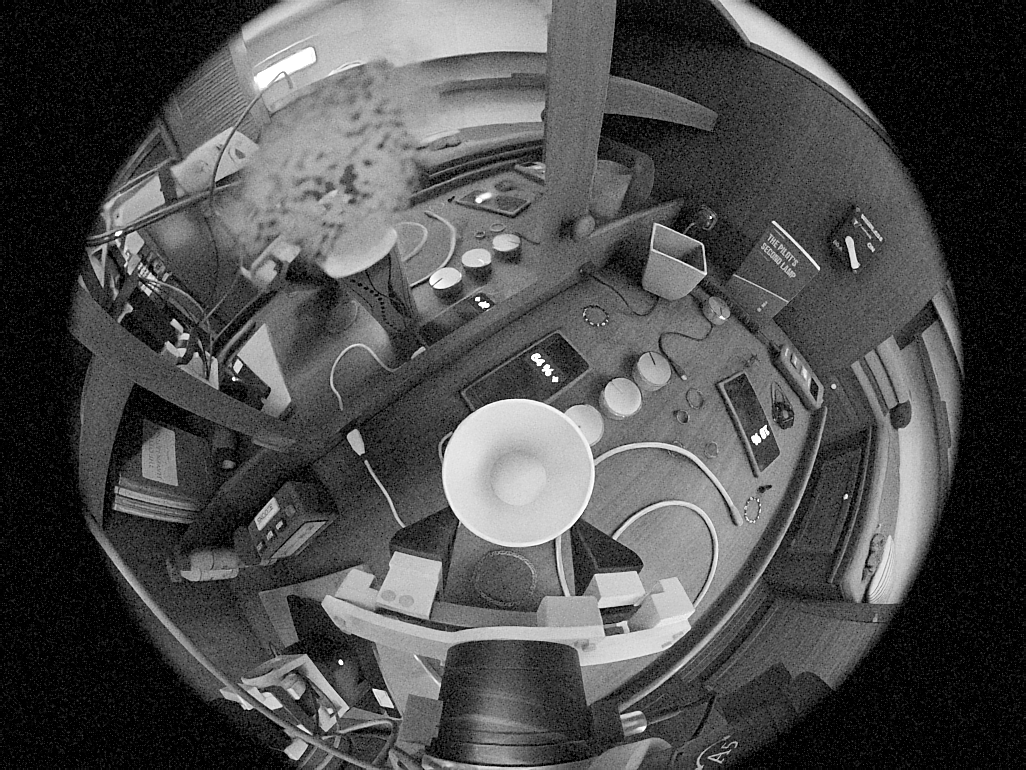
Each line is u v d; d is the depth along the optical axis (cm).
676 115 17.1
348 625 6.5
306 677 8.0
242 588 17.2
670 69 16.9
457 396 30.4
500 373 30.4
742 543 21.1
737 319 35.1
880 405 43.5
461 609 7.9
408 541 10.0
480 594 21.3
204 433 22.8
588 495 13.6
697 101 19.3
